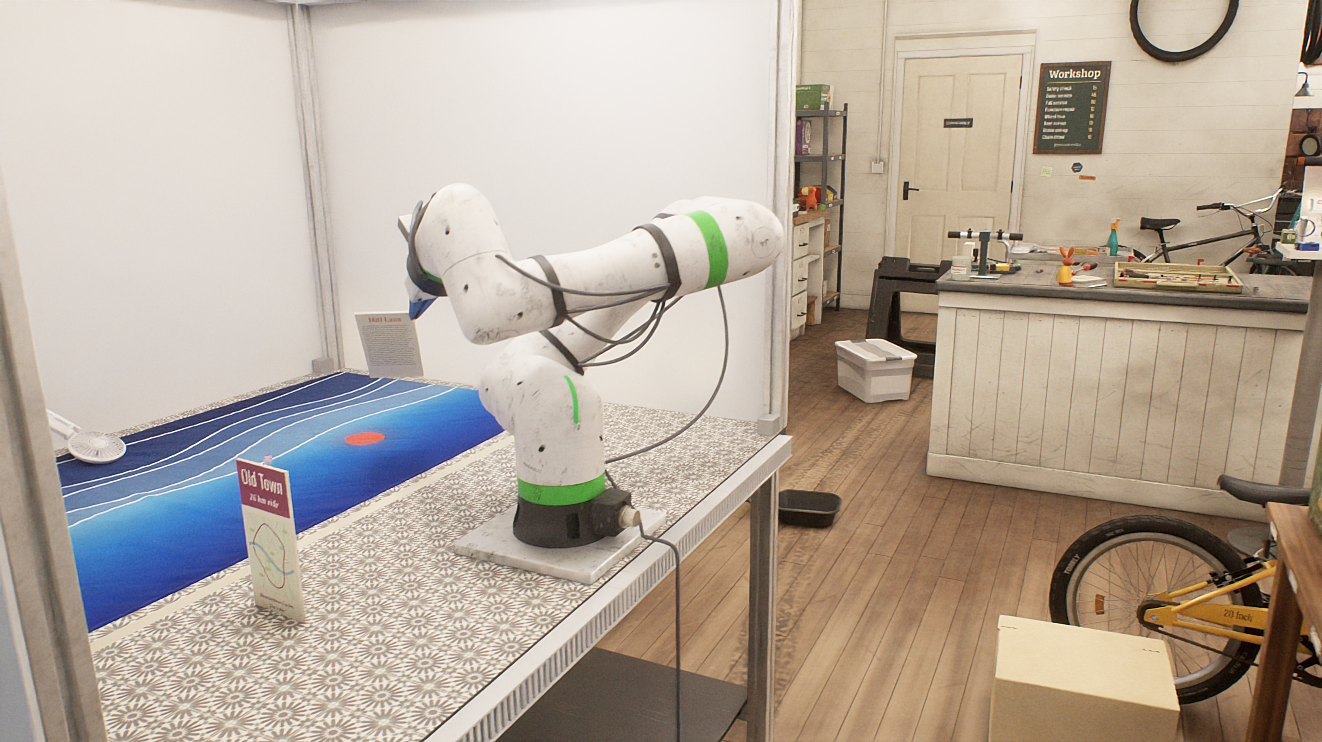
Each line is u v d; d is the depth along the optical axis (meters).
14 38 1.752
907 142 7.531
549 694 2.172
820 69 7.686
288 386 2.363
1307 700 2.516
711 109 1.913
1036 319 3.829
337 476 1.737
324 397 2.258
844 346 5.481
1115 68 6.789
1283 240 3.237
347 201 2.403
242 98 2.211
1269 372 3.524
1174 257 6.912
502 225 2.208
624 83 1.985
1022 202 7.268
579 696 2.163
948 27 7.200
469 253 1.288
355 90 2.308
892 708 2.499
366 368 2.512
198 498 1.638
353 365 2.530
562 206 2.123
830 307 8.108
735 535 3.574
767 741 2.161
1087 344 3.769
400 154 2.292
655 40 1.932
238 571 1.365
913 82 7.404
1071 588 2.564
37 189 1.817
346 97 2.325
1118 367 3.739
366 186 2.364
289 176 2.358
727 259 1.428
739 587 3.168
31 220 1.813
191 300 2.145
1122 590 3.121
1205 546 2.419
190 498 1.639
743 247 1.436
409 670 1.109
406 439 1.942
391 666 1.118
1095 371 3.780
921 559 3.360
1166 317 3.610
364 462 1.809
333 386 2.355
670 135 1.966
